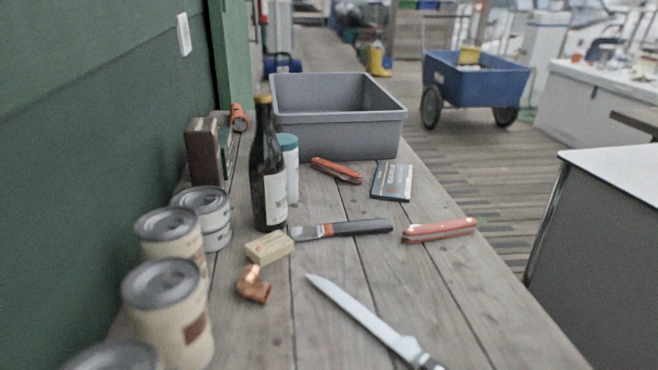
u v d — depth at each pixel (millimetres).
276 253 581
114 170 497
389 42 6575
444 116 3941
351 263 583
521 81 3121
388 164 872
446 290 537
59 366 370
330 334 467
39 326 345
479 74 3045
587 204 852
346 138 874
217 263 577
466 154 3098
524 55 4010
